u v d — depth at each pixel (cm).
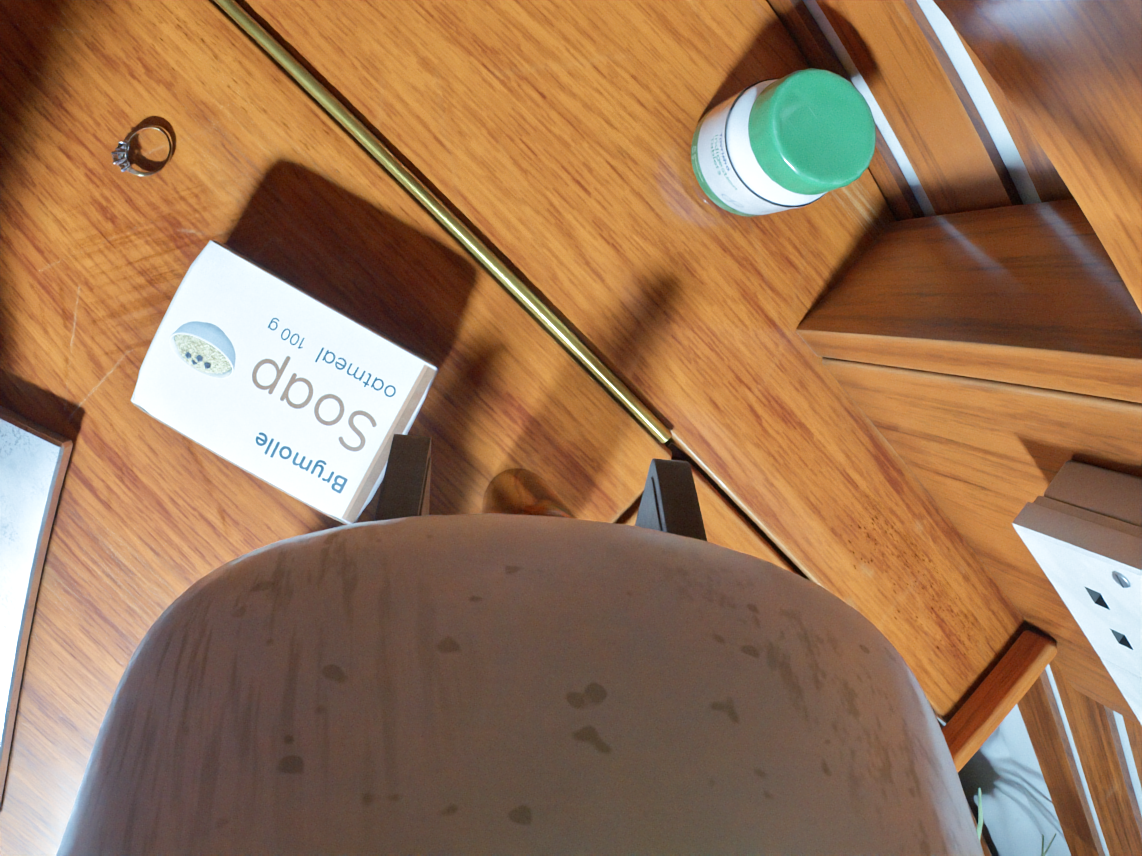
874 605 35.8
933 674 37.1
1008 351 20.7
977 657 37.6
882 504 35.2
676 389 32.6
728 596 5.7
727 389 33.1
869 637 6.2
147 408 25.5
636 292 31.9
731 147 27.6
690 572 5.8
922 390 27.4
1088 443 20.3
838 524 34.9
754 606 5.7
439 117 29.6
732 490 33.6
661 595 5.5
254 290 25.7
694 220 32.0
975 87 25.2
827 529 34.8
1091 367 17.7
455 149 29.8
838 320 30.7
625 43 30.6
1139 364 15.9
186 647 5.2
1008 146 25.5
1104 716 39.6
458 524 6.0
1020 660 36.3
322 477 26.9
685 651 5.1
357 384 26.8
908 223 32.1
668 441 35.0
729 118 27.6
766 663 5.2
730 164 28.0
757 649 5.3
